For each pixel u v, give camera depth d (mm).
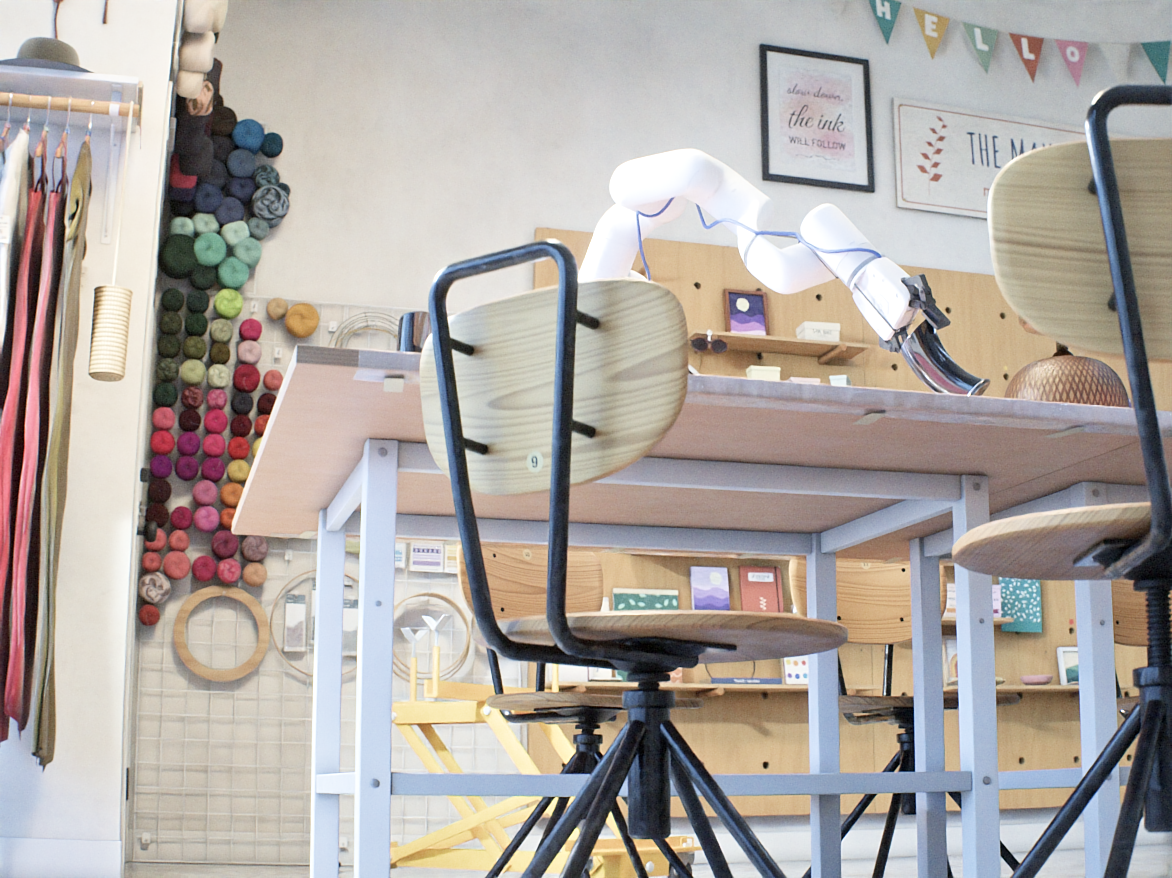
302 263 5490
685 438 2378
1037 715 5970
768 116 6195
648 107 6049
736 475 2543
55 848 3750
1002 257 1603
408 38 5795
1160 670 1673
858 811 3479
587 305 1796
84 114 4073
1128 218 1589
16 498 3705
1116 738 1704
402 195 5661
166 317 5214
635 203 2881
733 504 2917
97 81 3882
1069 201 1598
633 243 2979
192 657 5046
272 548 5252
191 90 4444
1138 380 1516
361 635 2293
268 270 5446
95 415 4015
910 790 2517
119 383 4052
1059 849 5939
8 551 3394
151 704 5014
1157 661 1692
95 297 3767
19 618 3350
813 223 2705
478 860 4224
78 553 3928
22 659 3335
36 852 3733
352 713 5221
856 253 2668
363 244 5576
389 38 5771
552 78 5947
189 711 5049
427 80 5784
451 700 5338
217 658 5116
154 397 5157
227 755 5059
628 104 6025
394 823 5186
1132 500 2774
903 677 5826
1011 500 2913
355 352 1975
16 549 3405
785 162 6177
